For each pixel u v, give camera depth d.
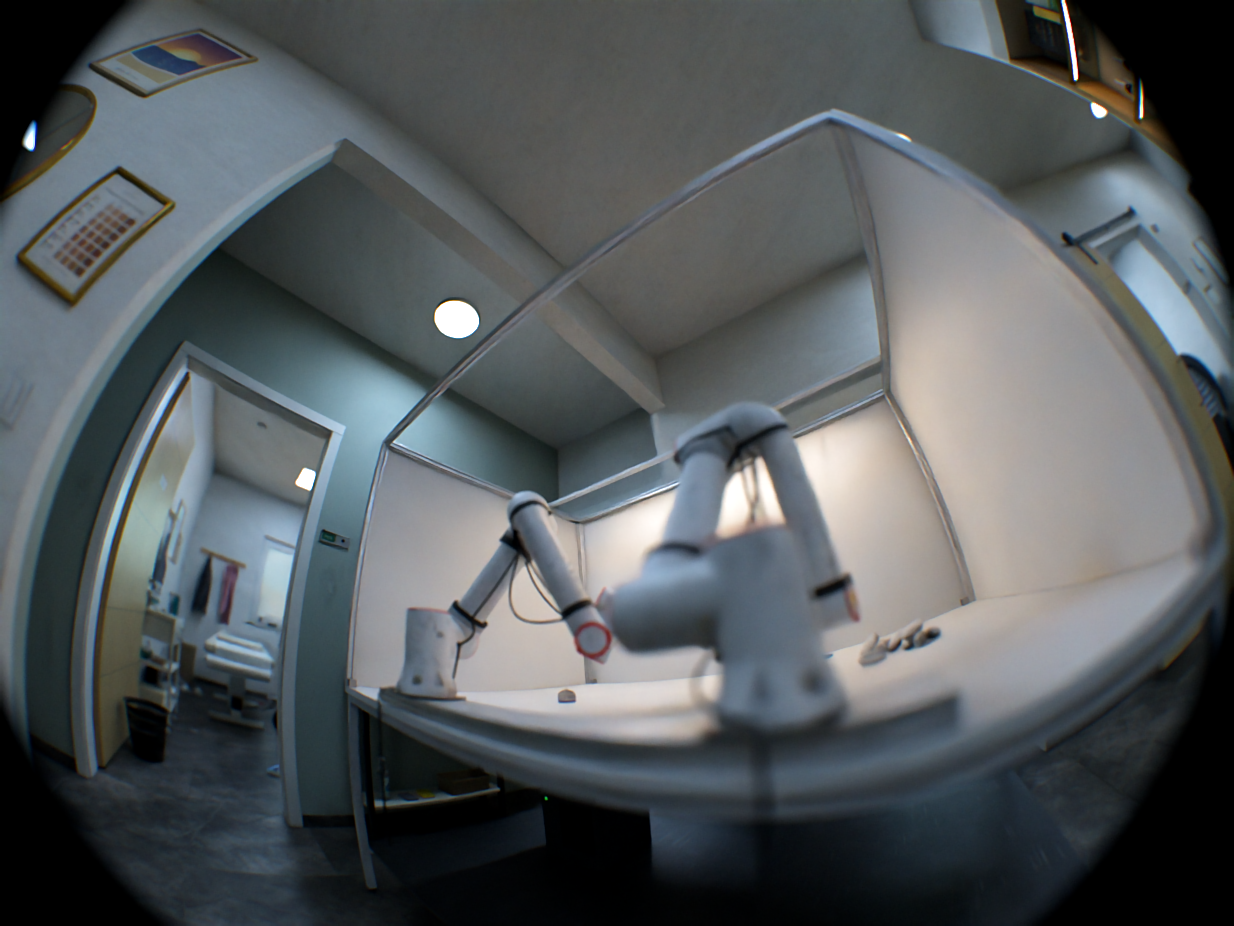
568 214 1.639
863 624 1.100
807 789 0.197
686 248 1.840
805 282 2.010
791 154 1.316
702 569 0.397
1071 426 0.244
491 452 2.779
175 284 0.390
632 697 1.008
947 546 0.979
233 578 2.990
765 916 0.110
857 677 0.523
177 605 2.010
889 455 1.274
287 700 0.986
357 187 1.293
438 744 0.518
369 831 0.850
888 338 1.060
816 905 0.269
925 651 0.484
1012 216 0.205
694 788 0.257
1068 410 0.245
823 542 0.552
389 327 2.099
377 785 1.081
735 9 0.714
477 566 1.580
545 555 0.839
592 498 2.982
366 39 0.673
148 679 0.951
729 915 0.332
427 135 1.169
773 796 0.217
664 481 2.138
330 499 1.615
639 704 0.838
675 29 0.837
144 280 0.273
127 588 0.701
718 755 0.277
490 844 0.760
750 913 0.319
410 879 0.449
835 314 1.801
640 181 1.501
